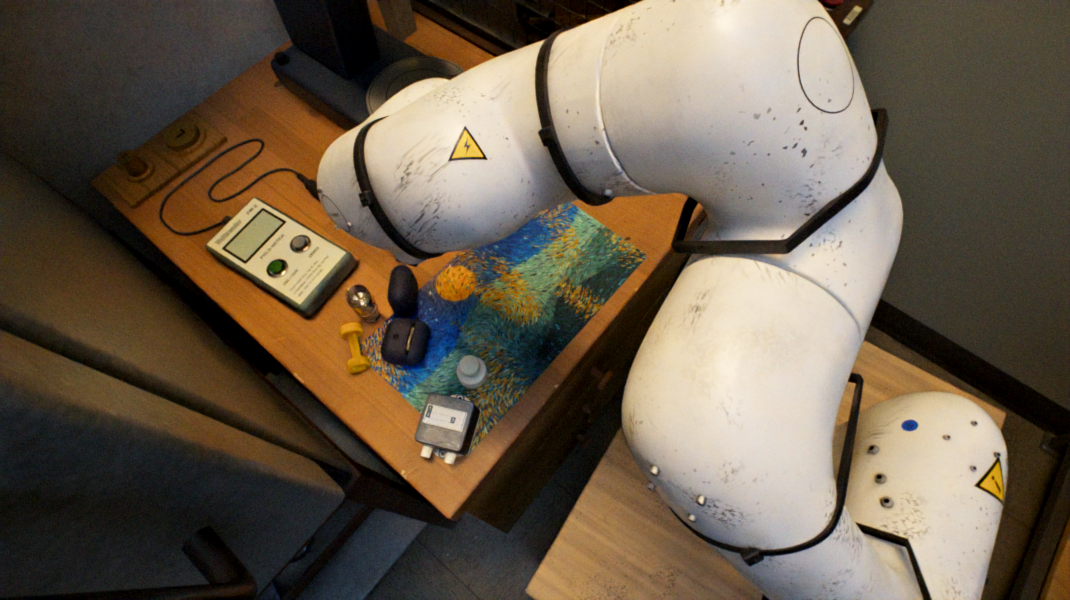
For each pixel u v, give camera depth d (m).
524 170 0.255
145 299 0.483
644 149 0.203
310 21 0.659
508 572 1.219
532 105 0.234
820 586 0.212
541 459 0.877
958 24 0.848
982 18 0.821
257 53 0.831
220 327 0.987
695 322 0.203
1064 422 1.277
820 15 0.180
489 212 0.254
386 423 0.566
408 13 0.577
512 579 1.212
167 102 0.767
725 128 0.181
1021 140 0.908
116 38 0.672
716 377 0.188
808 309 0.196
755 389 0.184
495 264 0.644
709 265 0.219
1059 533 1.138
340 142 0.301
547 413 0.657
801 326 0.193
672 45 0.180
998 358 1.274
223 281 0.643
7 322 0.213
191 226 0.678
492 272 0.639
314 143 0.733
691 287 0.218
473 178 0.243
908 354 1.423
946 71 0.907
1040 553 1.122
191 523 0.293
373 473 0.688
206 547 0.298
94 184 0.711
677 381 0.194
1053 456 1.300
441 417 0.530
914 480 0.302
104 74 0.684
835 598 0.217
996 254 1.088
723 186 0.202
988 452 0.303
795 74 0.173
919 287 1.276
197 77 0.780
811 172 0.189
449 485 0.537
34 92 0.637
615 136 0.208
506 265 0.643
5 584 0.213
